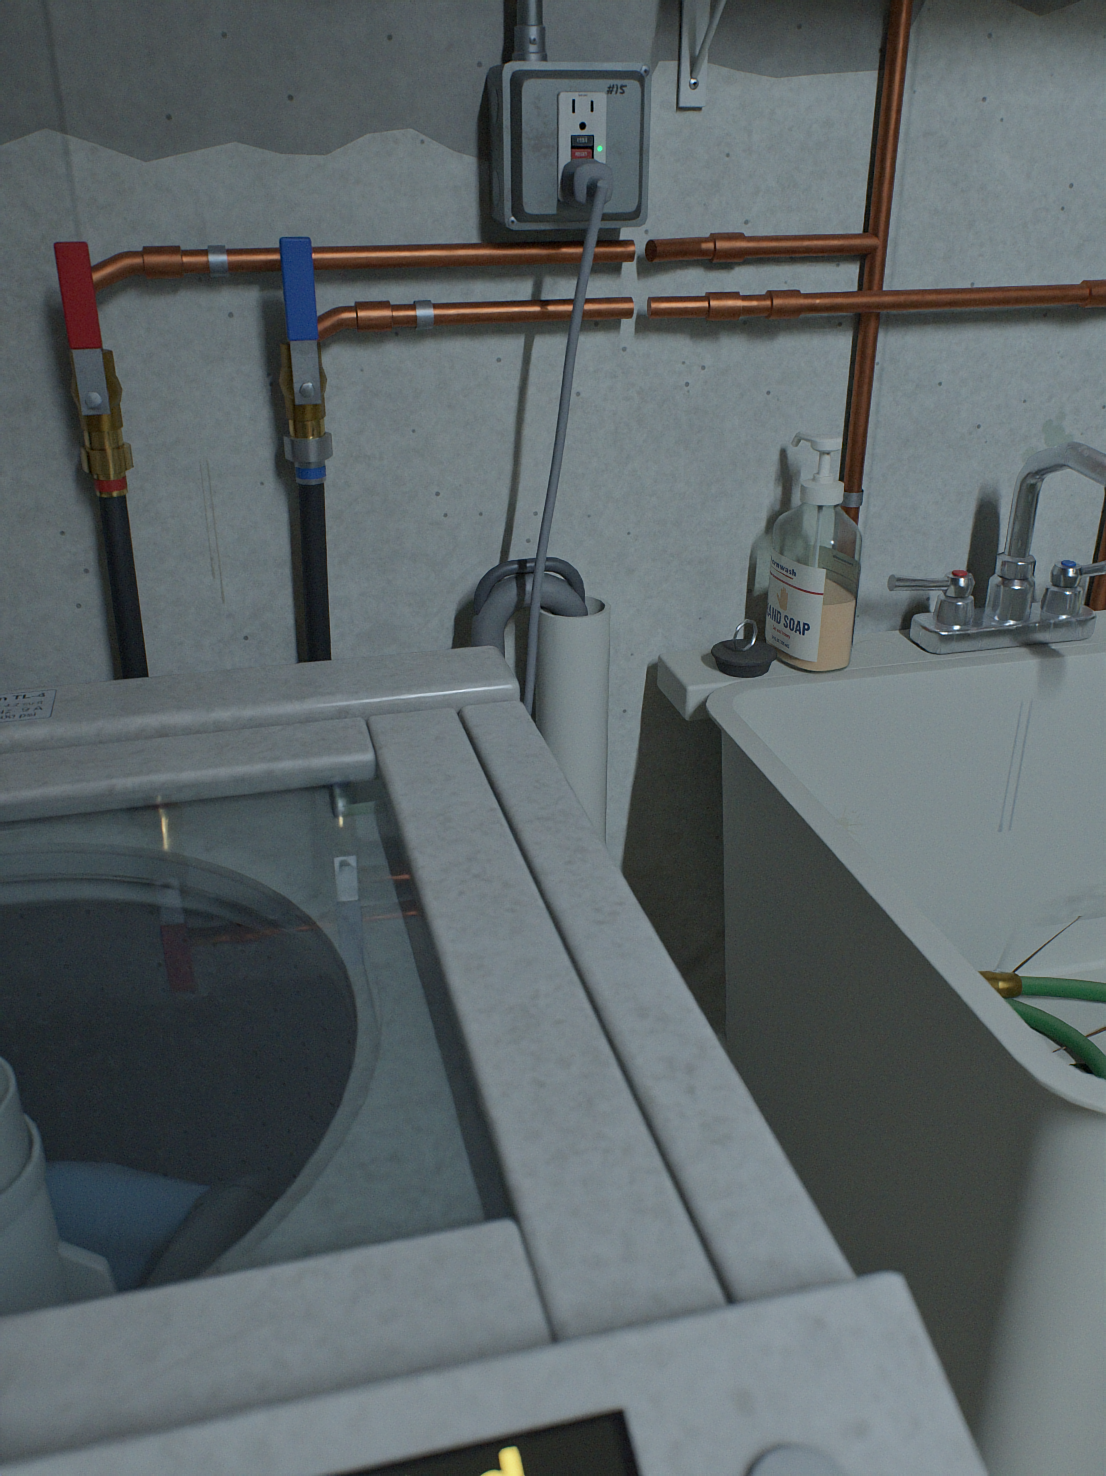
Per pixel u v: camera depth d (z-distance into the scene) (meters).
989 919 1.175
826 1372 0.381
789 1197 0.470
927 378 1.075
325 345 0.946
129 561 0.931
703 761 1.180
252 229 0.902
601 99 0.860
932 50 0.965
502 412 0.999
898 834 1.114
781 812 0.908
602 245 0.939
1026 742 1.111
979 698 1.083
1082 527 1.175
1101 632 1.140
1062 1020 1.153
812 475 1.087
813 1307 0.394
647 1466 0.359
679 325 1.005
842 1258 0.447
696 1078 0.529
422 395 0.979
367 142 0.897
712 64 0.931
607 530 1.062
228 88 0.862
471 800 0.742
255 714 0.836
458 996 0.577
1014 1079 0.653
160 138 0.865
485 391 0.989
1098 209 1.050
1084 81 1.003
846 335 1.042
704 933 1.265
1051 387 1.107
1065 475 1.148
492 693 0.871
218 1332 0.417
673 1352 0.381
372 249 0.903
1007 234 1.040
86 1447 0.352
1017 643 1.103
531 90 0.849
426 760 0.788
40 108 0.841
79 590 0.977
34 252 0.875
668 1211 0.463
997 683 1.081
